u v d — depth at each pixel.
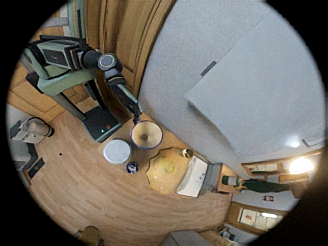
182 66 0.176
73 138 0.540
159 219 0.380
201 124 0.299
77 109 0.447
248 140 0.113
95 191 0.353
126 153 0.199
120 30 0.182
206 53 0.118
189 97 0.141
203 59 0.133
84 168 0.453
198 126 0.317
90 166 0.518
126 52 0.307
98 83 0.698
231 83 0.079
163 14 0.059
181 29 0.091
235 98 0.089
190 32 0.091
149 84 0.294
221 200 0.885
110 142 0.190
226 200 0.910
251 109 0.079
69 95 0.536
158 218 0.391
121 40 0.242
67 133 0.502
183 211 0.567
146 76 0.269
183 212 0.552
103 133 0.675
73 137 0.546
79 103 0.783
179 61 0.169
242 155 0.152
